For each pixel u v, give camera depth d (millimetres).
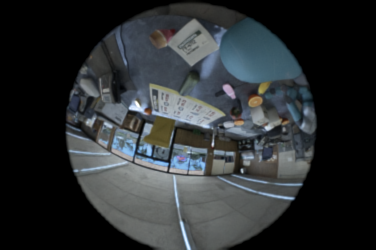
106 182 554
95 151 1212
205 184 2331
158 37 73
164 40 88
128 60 146
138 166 2588
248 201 824
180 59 184
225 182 2485
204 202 1137
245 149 4186
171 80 283
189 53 102
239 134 810
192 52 99
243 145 4099
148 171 2498
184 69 225
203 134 4234
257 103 245
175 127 3986
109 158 1654
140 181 1462
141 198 801
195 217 631
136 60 160
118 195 504
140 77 253
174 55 168
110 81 160
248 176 2854
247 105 332
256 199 760
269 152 886
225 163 4065
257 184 1575
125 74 211
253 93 243
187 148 3821
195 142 3944
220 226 350
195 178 2987
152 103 466
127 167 1929
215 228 328
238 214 522
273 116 245
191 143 3865
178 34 60
